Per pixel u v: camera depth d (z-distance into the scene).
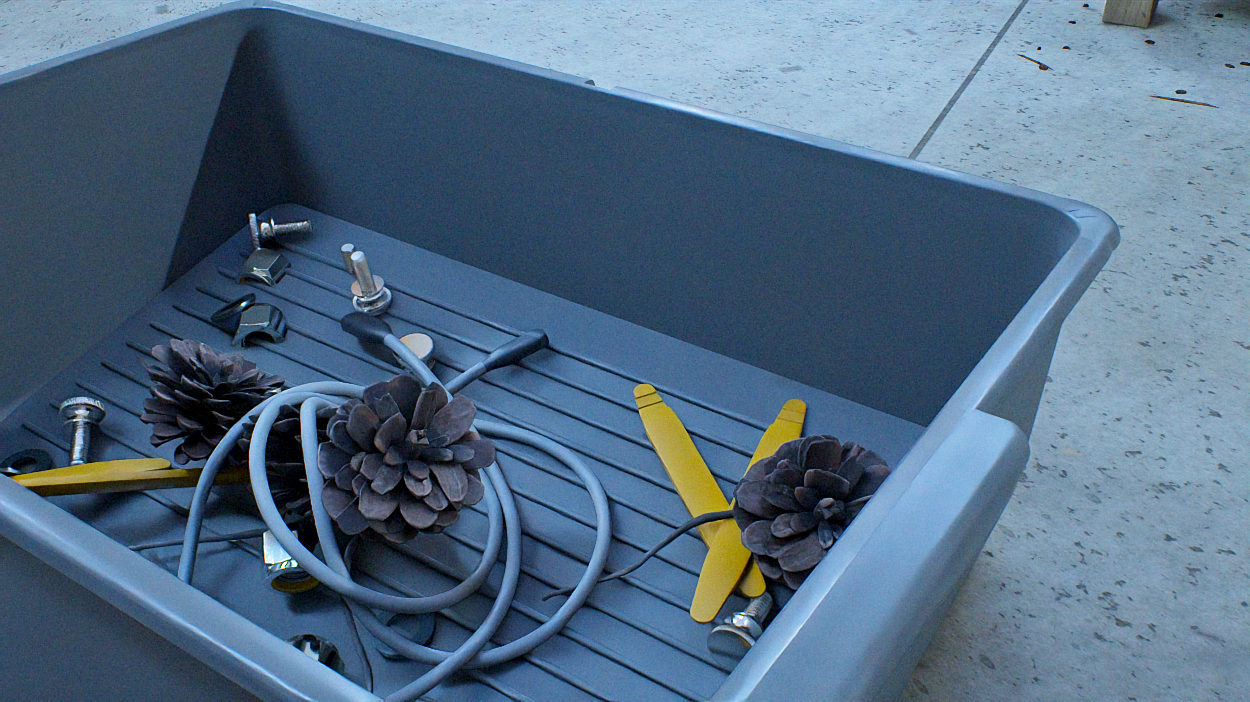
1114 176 0.806
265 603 0.480
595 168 0.549
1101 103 0.909
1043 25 1.054
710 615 0.431
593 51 1.005
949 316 0.480
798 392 0.530
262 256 0.630
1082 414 0.589
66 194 0.575
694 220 0.530
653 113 0.519
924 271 0.478
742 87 0.938
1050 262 0.444
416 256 0.631
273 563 0.462
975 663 0.459
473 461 0.441
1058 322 0.376
